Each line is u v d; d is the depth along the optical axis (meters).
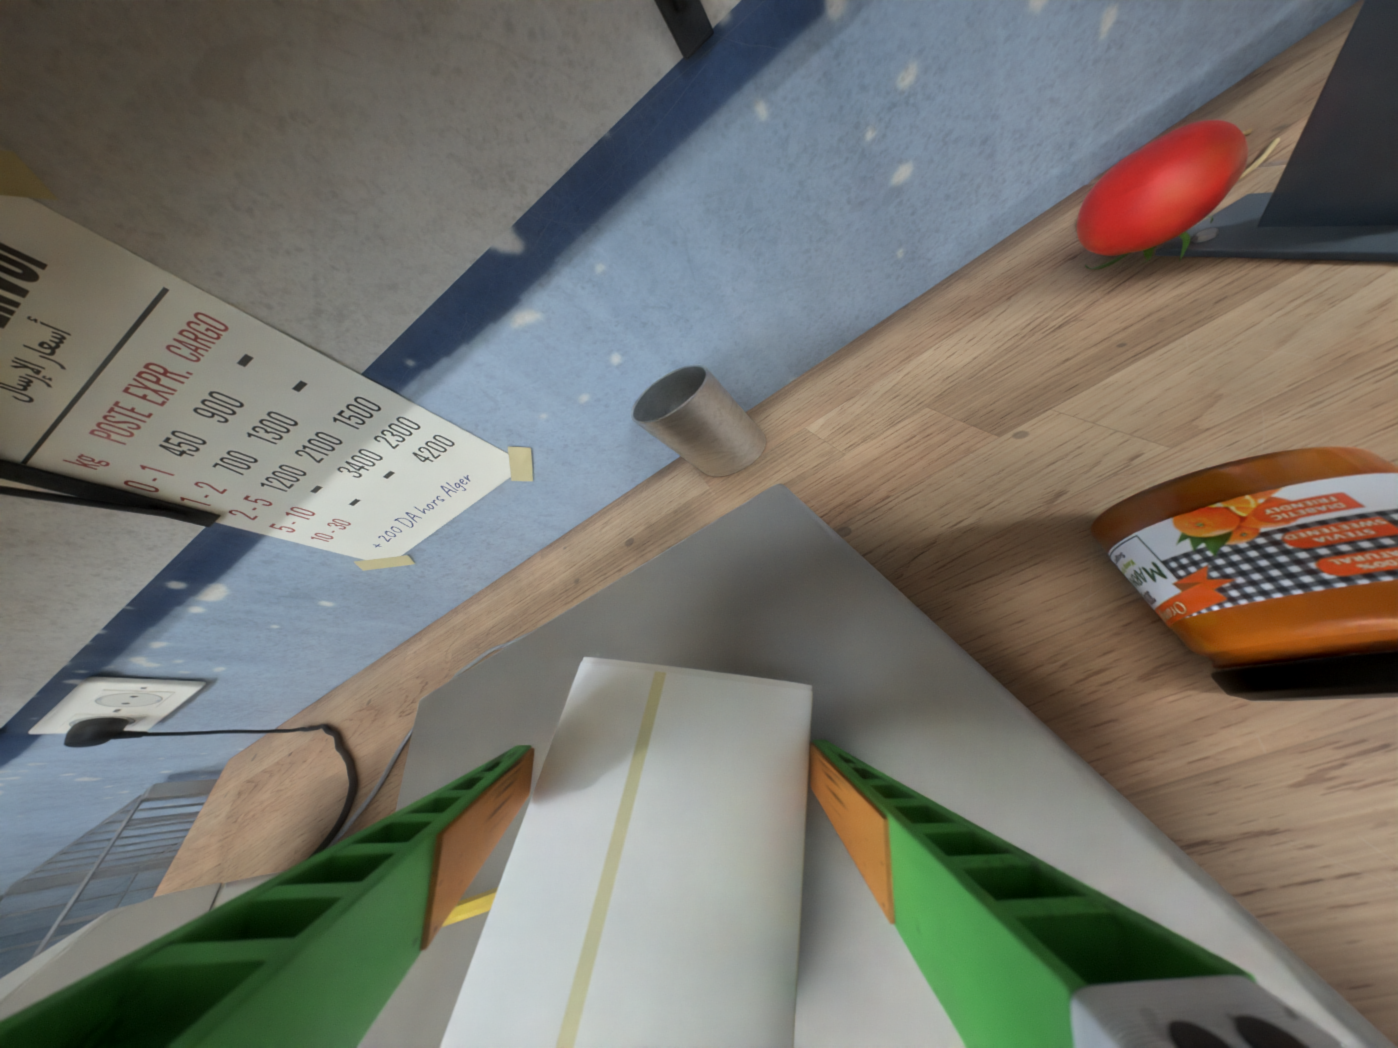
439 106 0.188
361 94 0.179
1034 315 0.256
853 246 0.290
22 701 0.404
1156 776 0.128
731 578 0.187
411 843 0.060
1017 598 0.175
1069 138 0.275
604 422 0.344
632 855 0.076
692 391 0.318
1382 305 0.164
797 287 0.301
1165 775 0.127
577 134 0.207
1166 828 0.121
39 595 0.321
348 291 0.230
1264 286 0.192
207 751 0.582
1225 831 0.116
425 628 0.491
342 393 0.268
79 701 0.411
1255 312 0.188
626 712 0.092
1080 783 0.094
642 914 0.071
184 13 0.153
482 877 0.169
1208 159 0.183
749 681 0.096
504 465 0.348
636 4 0.181
